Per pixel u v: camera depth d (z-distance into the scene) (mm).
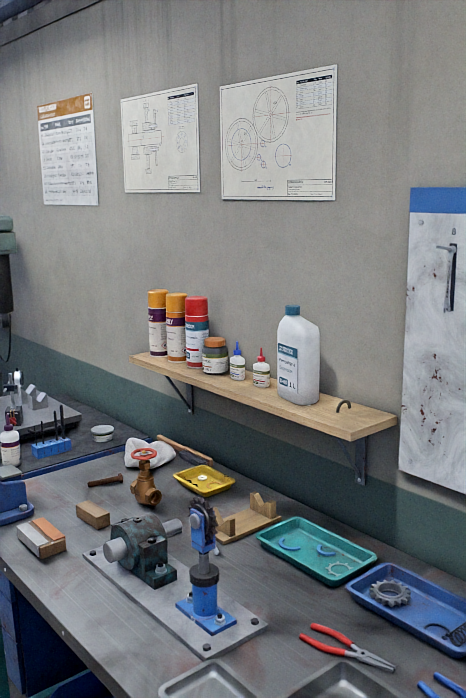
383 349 1521
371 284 1518
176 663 1199
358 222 1518
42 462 2147
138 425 2447
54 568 1507
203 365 1871
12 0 3059
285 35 1596
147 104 2076
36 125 2705
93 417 2563
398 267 1453
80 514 1726
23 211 2937
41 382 3084
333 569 1485
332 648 1214
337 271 1590
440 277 1355
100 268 2479
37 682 2224
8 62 2820
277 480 1885
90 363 2666
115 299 2429
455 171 1311
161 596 1379
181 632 1265
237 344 1801
